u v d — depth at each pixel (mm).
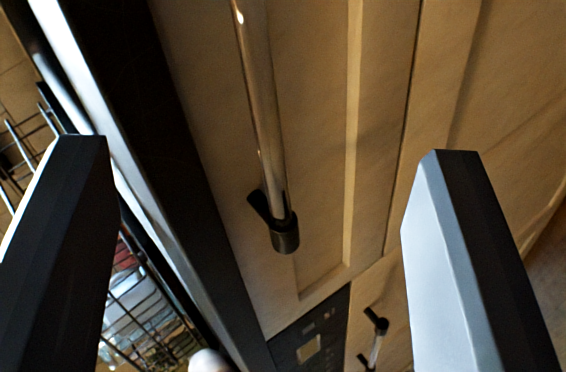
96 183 89
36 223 76
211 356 886
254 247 480
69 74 325
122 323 882
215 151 353
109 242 99
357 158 480
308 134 421
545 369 62
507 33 506
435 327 82
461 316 72
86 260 85
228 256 404
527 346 65
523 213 1184
